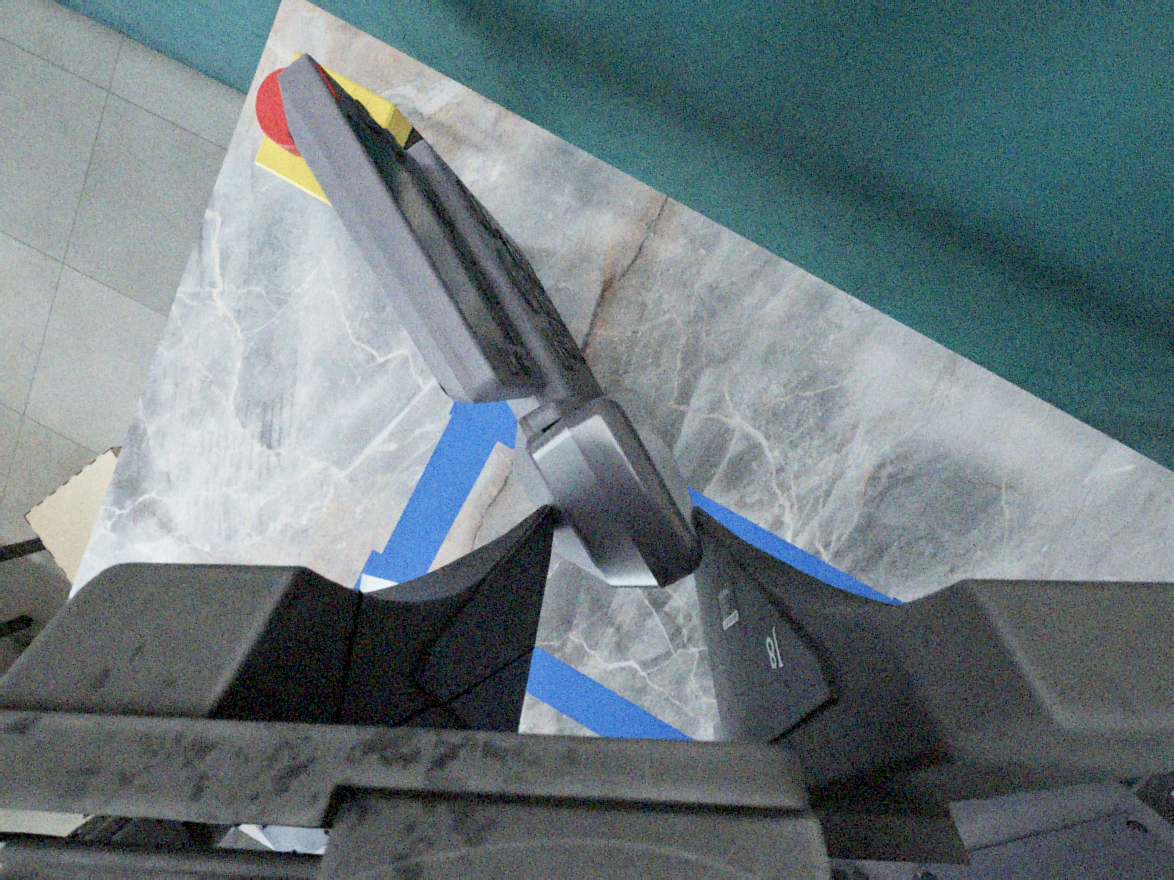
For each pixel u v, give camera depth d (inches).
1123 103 7.45
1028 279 13.02
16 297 46.47
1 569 51.20
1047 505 11.59
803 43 9.23
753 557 3.78
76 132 43.48
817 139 11.69
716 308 11.78
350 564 13.85
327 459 13.47
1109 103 7.55
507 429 12.78
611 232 11.80
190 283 13.18
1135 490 11.33
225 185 12.69
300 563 14.03
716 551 4.34
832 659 2.23
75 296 45.77
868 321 11.45
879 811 2.51
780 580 3.26
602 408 4.10
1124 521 11.45
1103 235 10.23
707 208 18.58
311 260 12.72
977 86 8.35
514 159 11.81
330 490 13.59
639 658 13.29
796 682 2.58
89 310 45.81
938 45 7.99
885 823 2.45
